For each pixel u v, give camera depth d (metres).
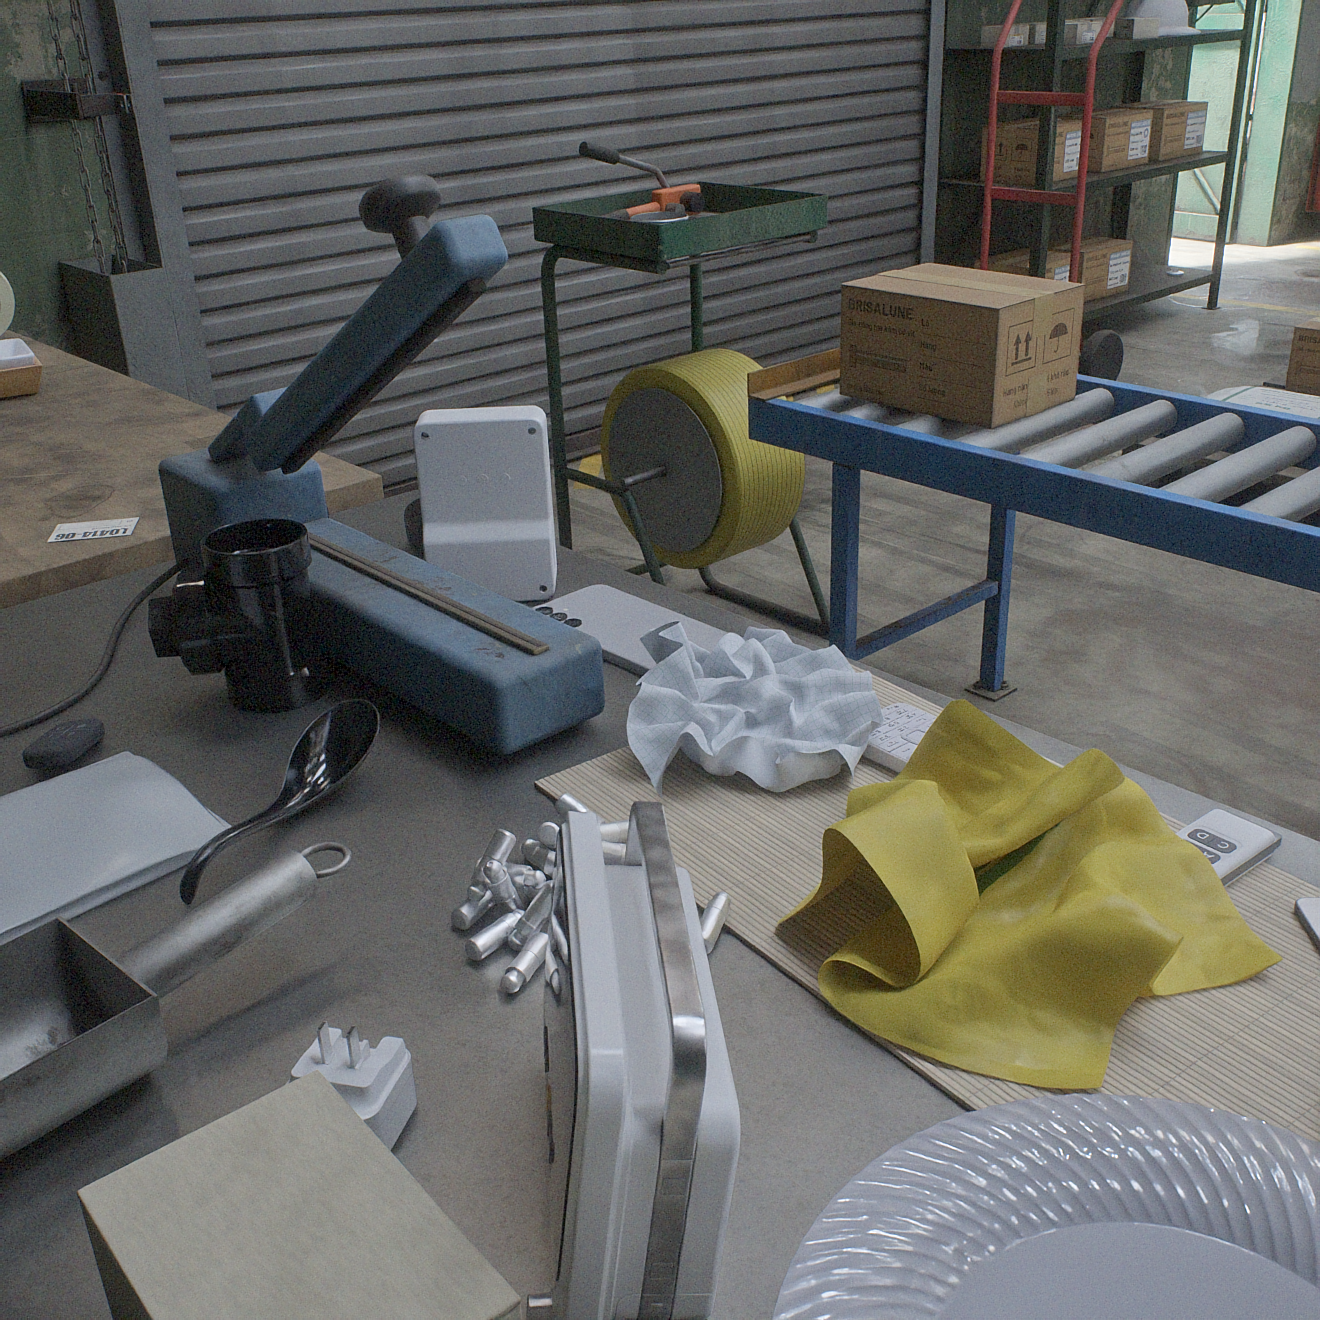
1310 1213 0.510
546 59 3.665
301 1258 0.451
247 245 3.281
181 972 0.626
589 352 4.069
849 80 4.425
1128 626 2.941
